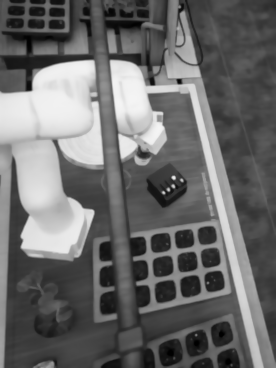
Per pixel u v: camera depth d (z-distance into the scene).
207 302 1.006
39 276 0.858
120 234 0.410
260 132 2.347
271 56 2.738
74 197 1.055
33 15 1.313
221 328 0.930
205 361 0.883
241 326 0.998
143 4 1.491
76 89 0.610
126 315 0.372
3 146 0.625
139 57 1.465
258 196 2.109
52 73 0.601
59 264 0.957
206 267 1.053
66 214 0.883
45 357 0.852
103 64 0.523
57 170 0.826
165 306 0.918
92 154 1.104
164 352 0.870
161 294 0.933
